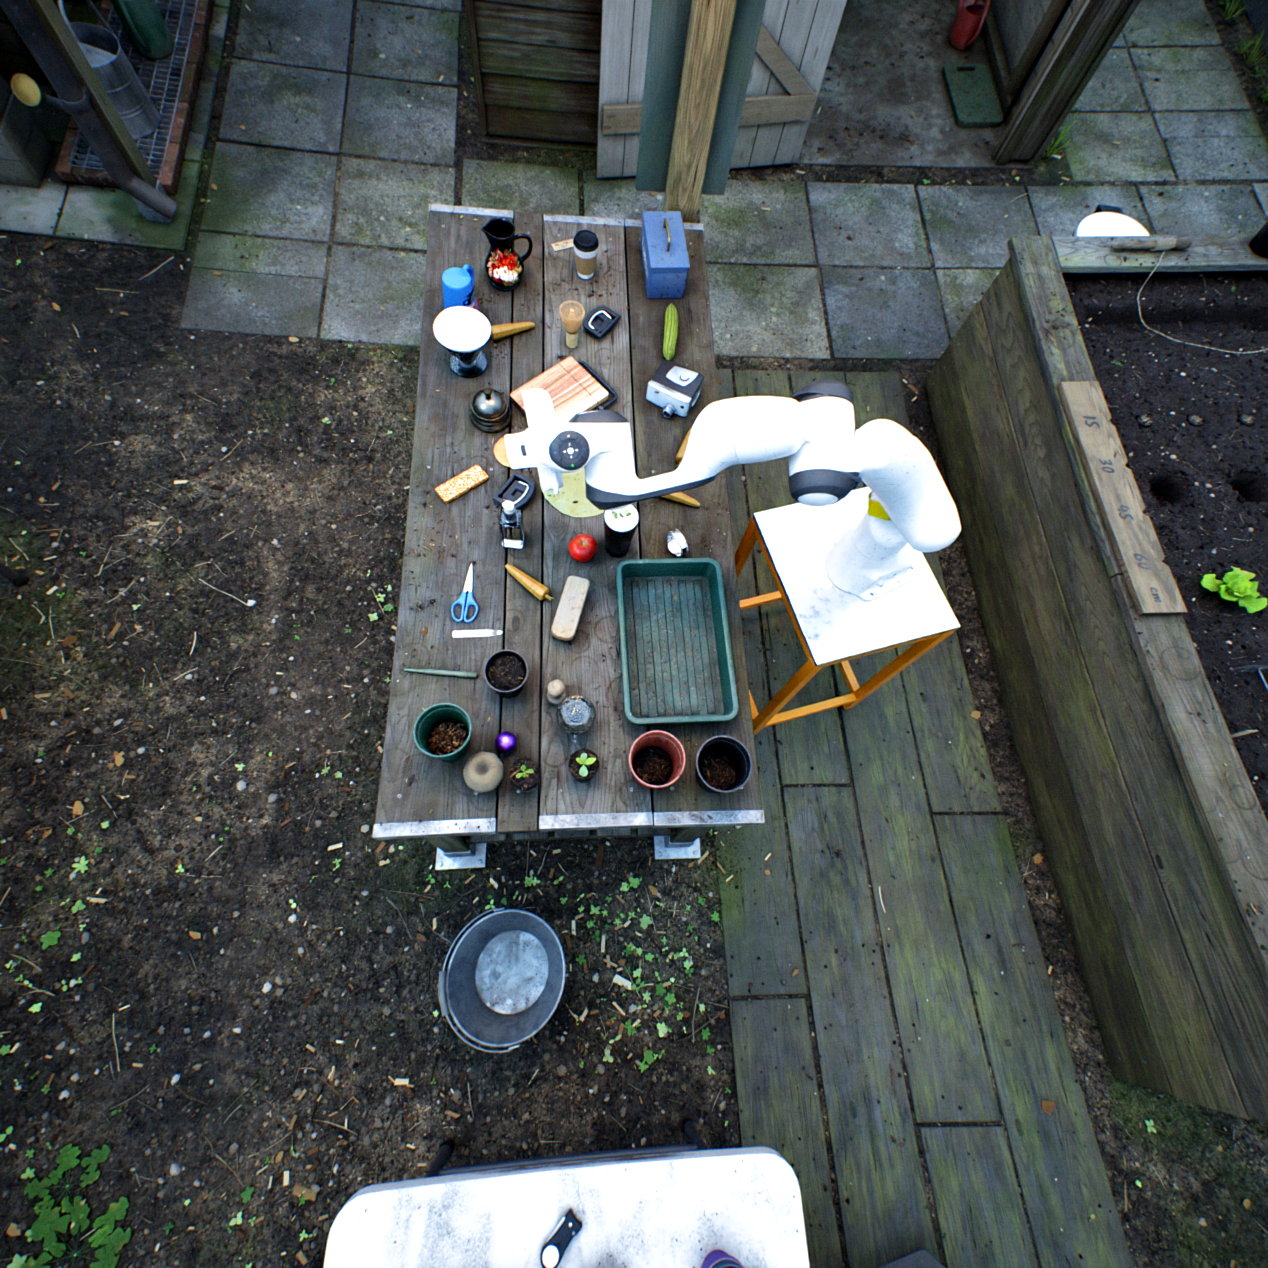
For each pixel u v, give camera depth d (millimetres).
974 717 2458
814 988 2090
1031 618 2345
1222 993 1758
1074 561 2165
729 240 3245
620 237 2065
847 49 3803
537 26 2962
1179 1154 2041
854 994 2096
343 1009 1968
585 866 2154
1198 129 3772
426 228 3090
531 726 1491
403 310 2913
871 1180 1939
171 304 2808
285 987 1976
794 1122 1966
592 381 1834
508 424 1775
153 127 3049
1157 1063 1942
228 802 2136
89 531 2423
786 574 1777
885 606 1768
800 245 3270
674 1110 1950
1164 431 2284
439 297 1916
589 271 1965
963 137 3626
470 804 1420
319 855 2103
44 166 2964
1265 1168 2051
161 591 2368
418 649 1534
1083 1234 1949
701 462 1259
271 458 2594
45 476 2487
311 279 2923
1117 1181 2003
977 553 2633
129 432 2580
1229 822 1741
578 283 1985
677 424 1834
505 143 3328
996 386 2543
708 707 1540
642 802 1452
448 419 1771
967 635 2584
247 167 3108
